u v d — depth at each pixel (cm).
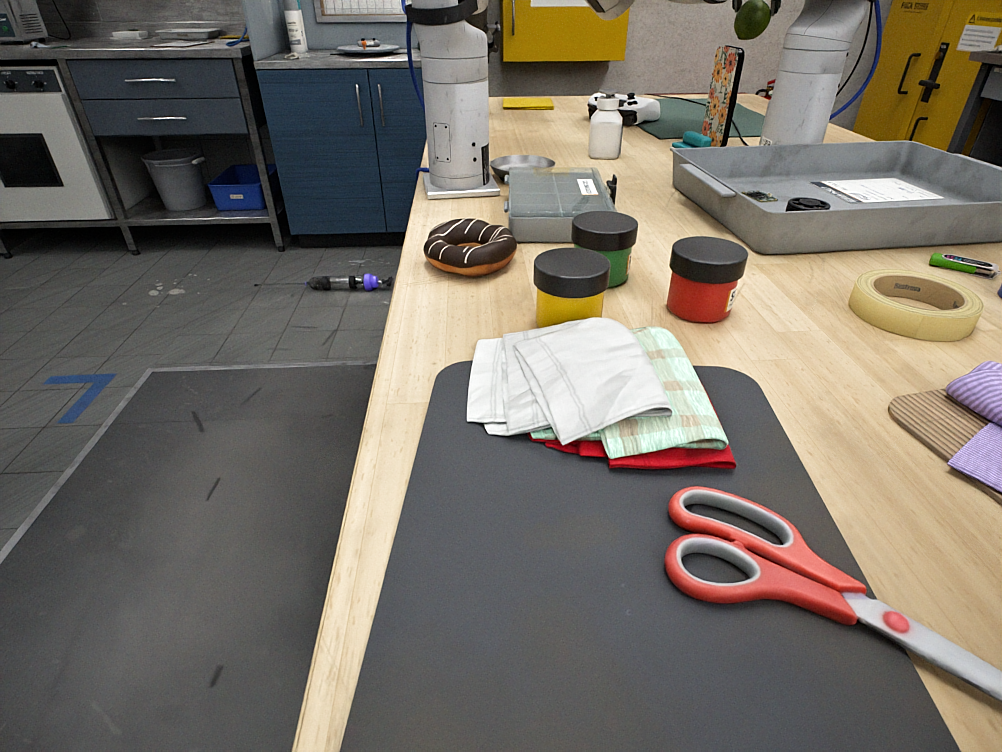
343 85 251.1
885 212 65.8
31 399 189.2
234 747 103.1
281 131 259.7
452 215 79.9
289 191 274.4
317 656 27.7
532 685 26.2
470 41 76.1
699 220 78.0
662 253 68.6
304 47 271.5
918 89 271.5
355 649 28.0
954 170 85.1
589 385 40.6
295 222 282.7
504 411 41.9
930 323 51.0
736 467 38.0
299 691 111.2
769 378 47.0
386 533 33.9
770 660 27.2
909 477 37.6
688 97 160.5
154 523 145.8
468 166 84.6
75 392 192.4
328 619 29.3
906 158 93.3
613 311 56.6
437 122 81.7
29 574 133.3
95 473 160.7
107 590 129.7
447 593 30.2
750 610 29.3
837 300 58.4
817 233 66.4
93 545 140.1
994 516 34.8
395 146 266.2
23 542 140.9
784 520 32.7
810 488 36.4
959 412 42.6
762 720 25.0
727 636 28.2
